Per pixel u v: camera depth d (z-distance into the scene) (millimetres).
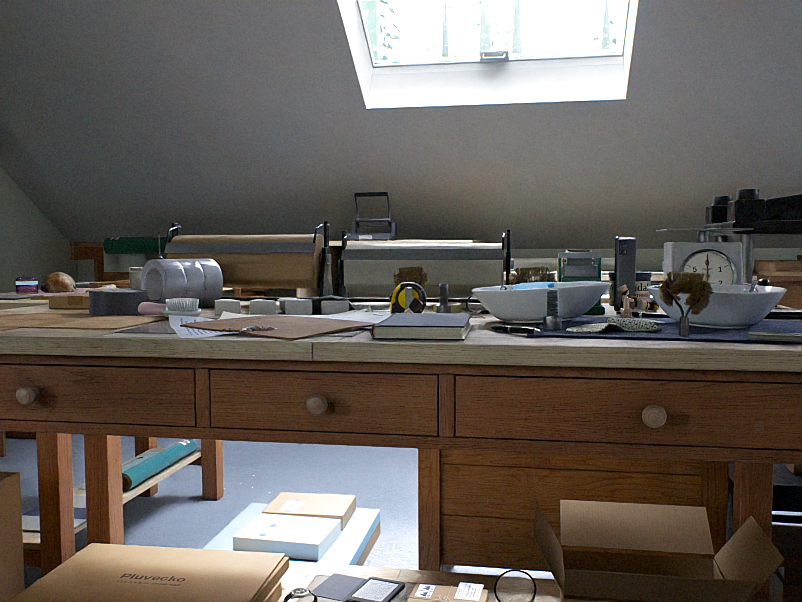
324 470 3613
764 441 1134
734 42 3239
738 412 1138
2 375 1350
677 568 1638
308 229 4744
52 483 2146
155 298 1810
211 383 1282
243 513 2770
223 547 2458
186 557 1874
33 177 4549
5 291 4537
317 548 2346
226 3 3316
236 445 4073
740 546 1551
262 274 1923
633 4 3275
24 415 1347
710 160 3872
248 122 3956
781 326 1350
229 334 1294
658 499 2028
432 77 3821
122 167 4383
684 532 1673
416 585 1819
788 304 3596
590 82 3651
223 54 3570
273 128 3977
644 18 3178
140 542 2744
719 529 1994
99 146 4240
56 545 2158
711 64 3350
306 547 2355
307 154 4130
